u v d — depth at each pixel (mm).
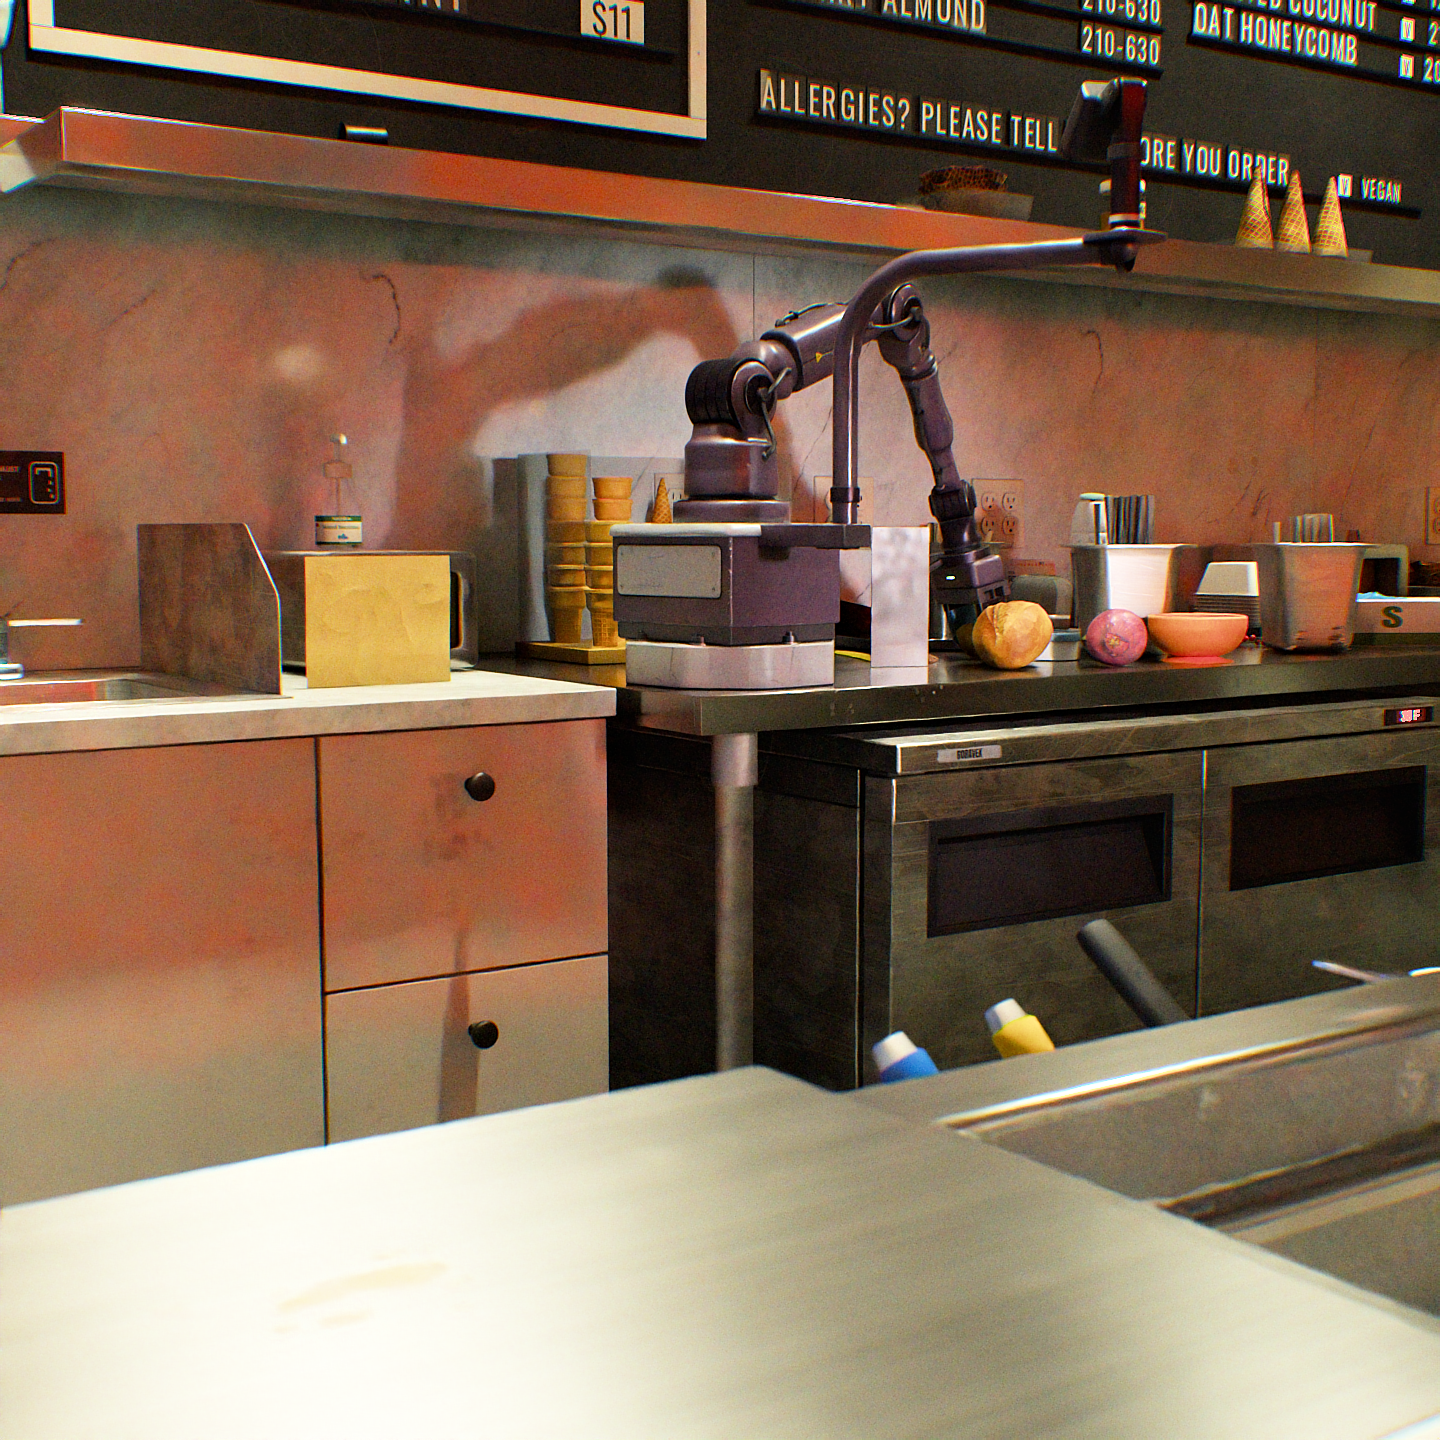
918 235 2683
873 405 3030
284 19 2464
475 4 2610
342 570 2083
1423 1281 864
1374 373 3704
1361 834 2548
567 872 2088
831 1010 2179
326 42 2498
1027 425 3215
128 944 1825
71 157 2037
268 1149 1921
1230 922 2390
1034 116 3180
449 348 2615
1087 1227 517
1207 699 2594
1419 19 3714
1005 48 3139
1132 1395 417
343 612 2089
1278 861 2447
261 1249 502
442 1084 2024
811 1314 460
